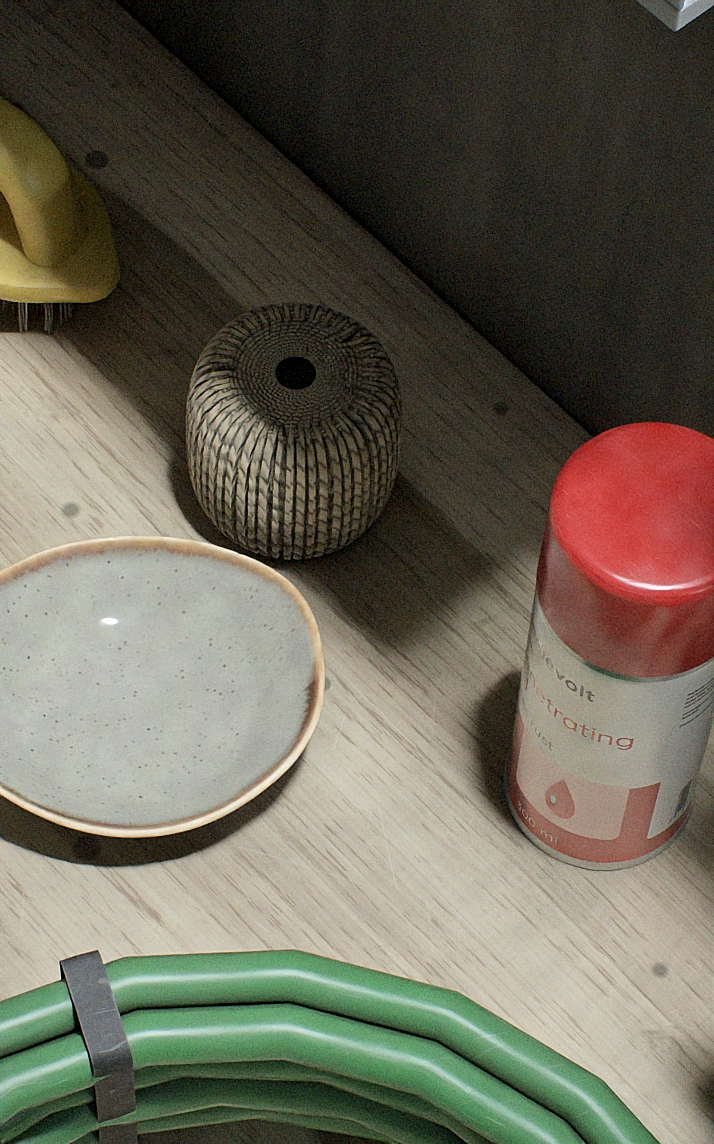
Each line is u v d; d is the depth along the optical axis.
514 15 1.052
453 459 1.165
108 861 1.076
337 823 1.086
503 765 1.100
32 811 1.053
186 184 1.228
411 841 1.083
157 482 1.156
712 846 1.086
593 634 0.958
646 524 0.944
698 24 0.972
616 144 1.048
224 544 1.143
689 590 0.934
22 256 1.162
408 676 1.117
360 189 1.209
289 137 1.231
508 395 1.181
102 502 1.151
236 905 1.069
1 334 1.188
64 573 1.109
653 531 0.943
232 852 1.079
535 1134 0.944
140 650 1.112
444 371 1.186
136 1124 0.992
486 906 1.071
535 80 1.065
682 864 1.082
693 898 1.075
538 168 1.097
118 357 1.184
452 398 1.179
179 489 1.155
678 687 0.979
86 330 1.190
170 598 1.116
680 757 1.025
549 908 1.072
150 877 1.073
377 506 1.128
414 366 1.186
